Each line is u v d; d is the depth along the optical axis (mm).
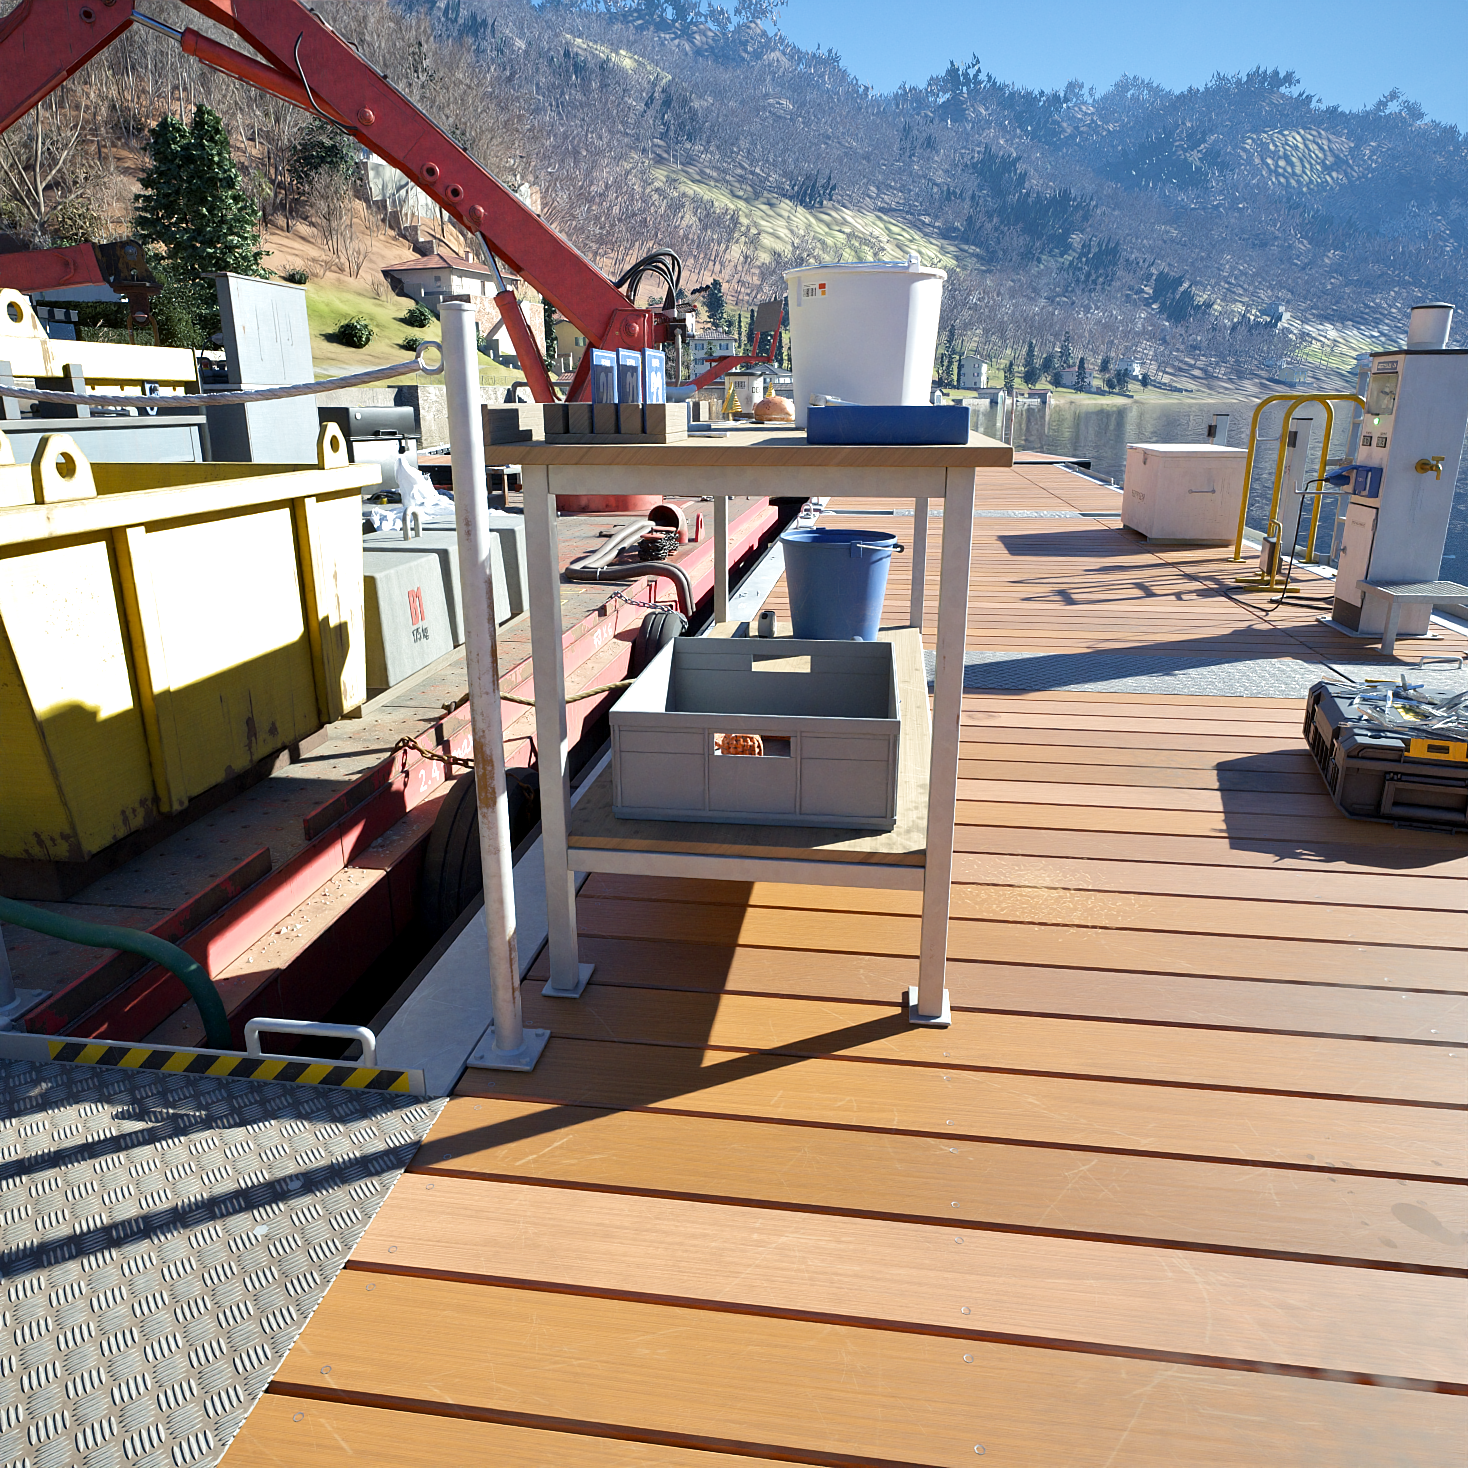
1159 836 2210
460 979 1668
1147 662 3641
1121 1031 1529
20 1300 1068
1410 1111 1356
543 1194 1217
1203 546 6528
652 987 1653
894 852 1499
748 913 1883
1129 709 3110
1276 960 1720
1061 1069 1443
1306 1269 1110
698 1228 1167
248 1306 1060
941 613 1383
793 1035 1521
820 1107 1367
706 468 1375
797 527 7429
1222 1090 1407
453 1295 1080
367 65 7219
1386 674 3469
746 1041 1508
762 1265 1117
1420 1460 910
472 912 1912
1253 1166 1269
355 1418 951
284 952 1956
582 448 1347
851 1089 1403
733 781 1578
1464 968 1695
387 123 7357
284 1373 994
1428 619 4011
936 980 1534
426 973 1709
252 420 4501
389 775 2536
